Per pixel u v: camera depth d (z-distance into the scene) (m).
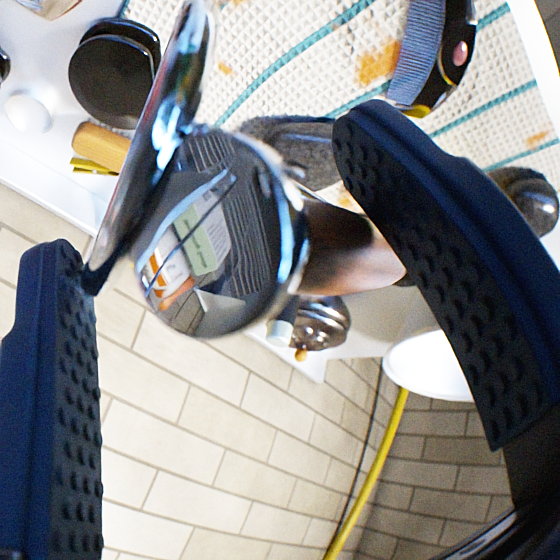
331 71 0.166
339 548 0.433
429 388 0.258
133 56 0.217
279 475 0.462
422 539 0.325
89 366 0.062
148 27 0.216
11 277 0.433
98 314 0.447
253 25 0.176
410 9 0.093
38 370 0.053
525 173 0.080
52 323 0.057
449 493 0.320
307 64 0.174
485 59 0.070
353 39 0.138
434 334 0.264
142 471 0.417
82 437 0.051
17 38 0.288
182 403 0.448
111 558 0.383
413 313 0.237
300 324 0.355
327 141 0.190
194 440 0.441
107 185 0.432
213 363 0.472
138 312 0.461
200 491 0.428
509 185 0.095
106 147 0.320
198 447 0.440
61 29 0.260
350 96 0.170
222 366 0.475
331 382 0.528
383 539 0.425
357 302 0.343
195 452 0.438
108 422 0.421
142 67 0.222
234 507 0.433
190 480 0.428
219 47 0.205
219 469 0.441
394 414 0.475
